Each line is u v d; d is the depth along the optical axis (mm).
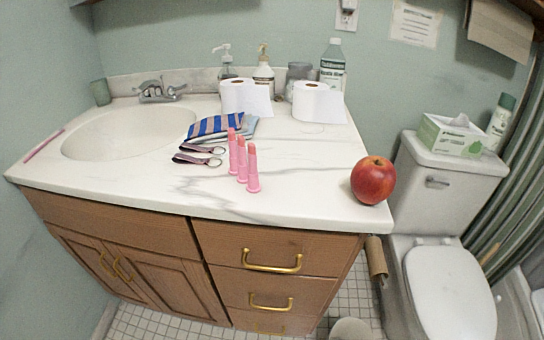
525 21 349
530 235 556
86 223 439
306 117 546
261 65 619
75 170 385
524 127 549
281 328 695
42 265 513
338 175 382
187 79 727
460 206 698
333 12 564
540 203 465
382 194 291
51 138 502
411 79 650
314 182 366
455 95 647
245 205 323
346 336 792
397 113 734
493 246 632
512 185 628
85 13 551
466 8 427
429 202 705
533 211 495
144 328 836
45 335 456
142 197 331
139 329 828
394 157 848
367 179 289
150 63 715
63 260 611
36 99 463
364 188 295
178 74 717
